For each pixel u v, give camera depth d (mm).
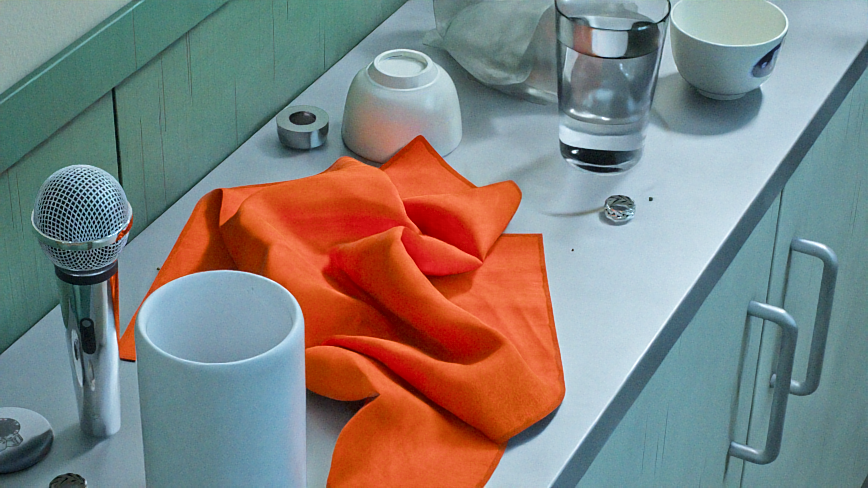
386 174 1370
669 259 1353
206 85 1394
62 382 1229
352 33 1579
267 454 1079
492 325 1284
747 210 1406
